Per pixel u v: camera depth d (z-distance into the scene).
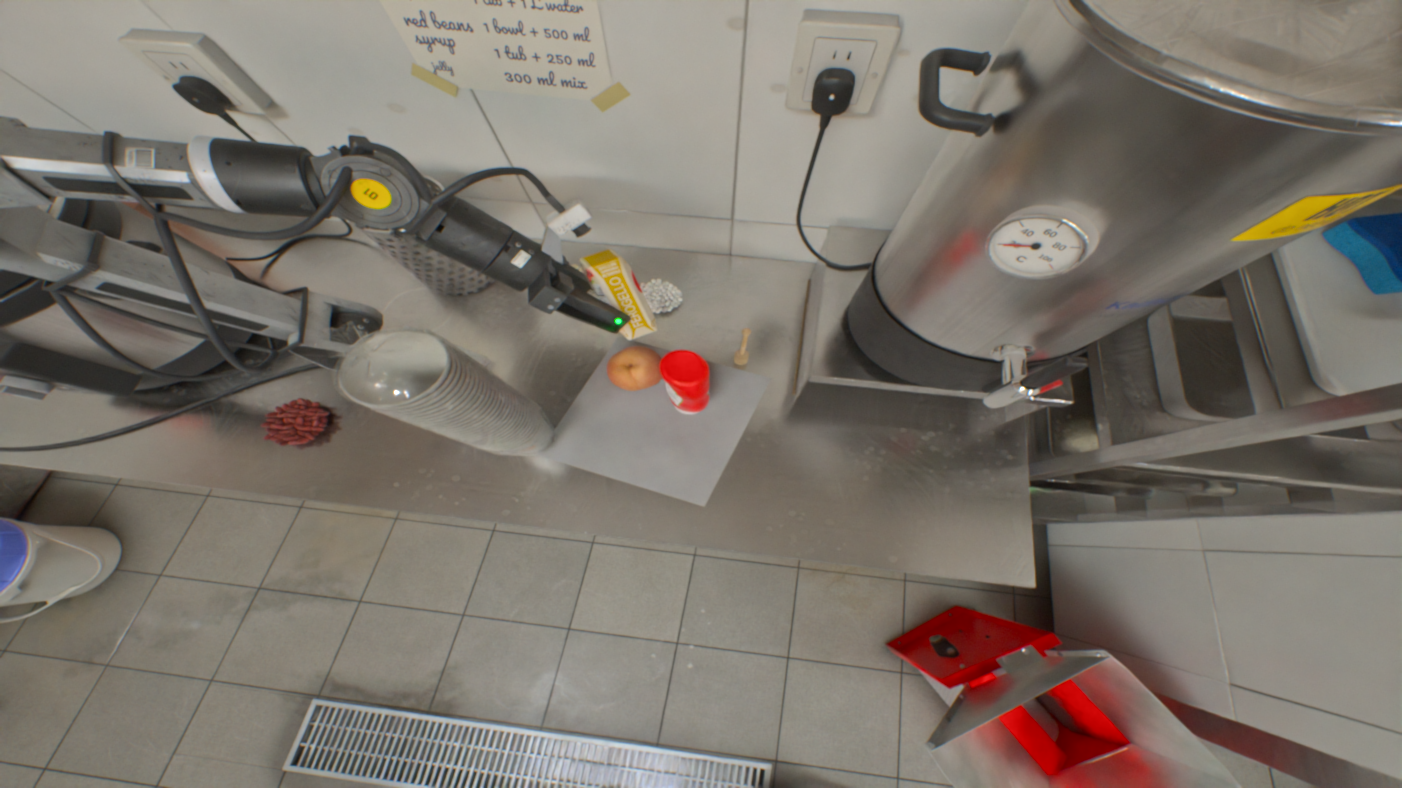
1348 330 0.439
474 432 0.471
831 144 0.545
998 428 0.658
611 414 0.667
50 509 1.432
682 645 1.280
